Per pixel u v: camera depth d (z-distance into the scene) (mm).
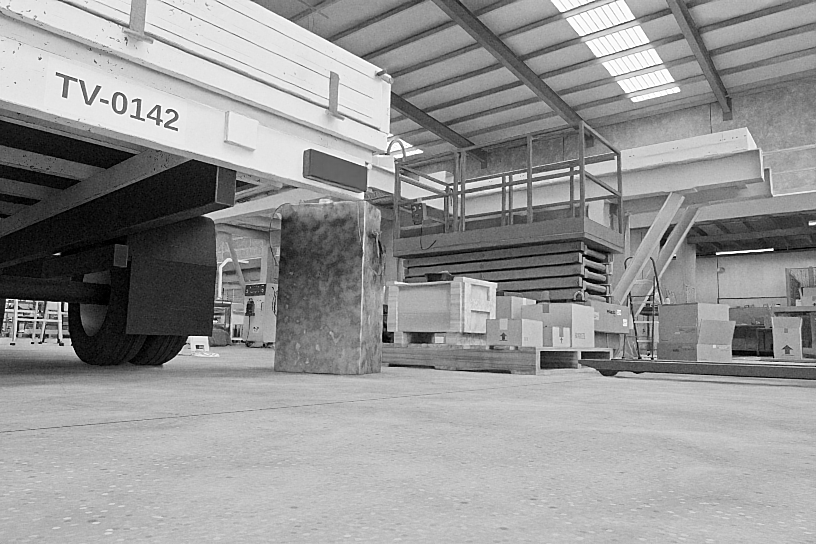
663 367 2817
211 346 10109
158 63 1587
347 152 2176
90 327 3042
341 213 2783
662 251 7896
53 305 16756
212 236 2968
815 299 8651
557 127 5738
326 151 2085
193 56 1668
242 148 1821
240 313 14542
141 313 2625
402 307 3667
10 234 3456
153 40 1543
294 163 1972
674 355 6992
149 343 2900
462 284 3395
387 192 7656
